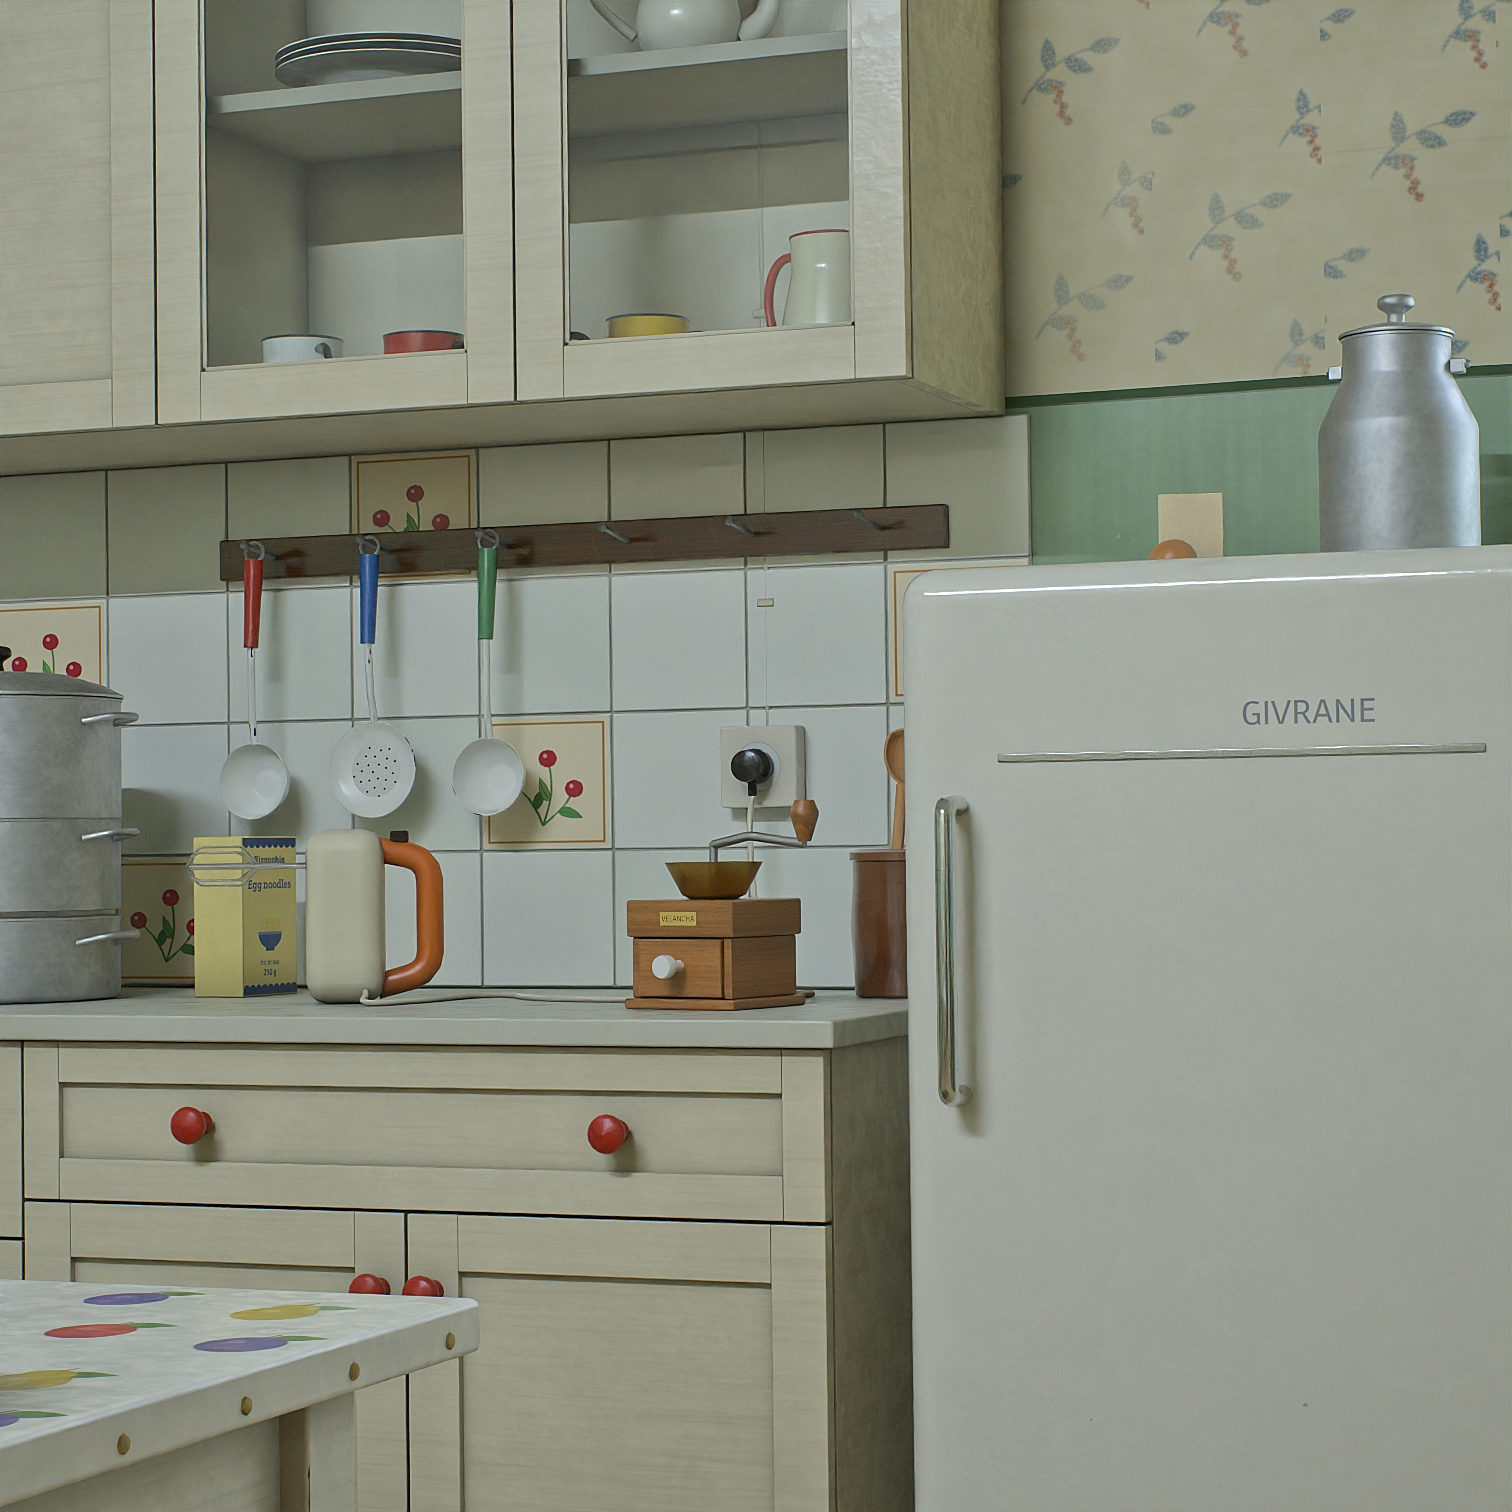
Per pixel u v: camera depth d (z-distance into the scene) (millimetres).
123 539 3775
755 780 3444
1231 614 2728
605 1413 2948
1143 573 2761
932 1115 2811
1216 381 3333
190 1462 1707
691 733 3521
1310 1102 2697
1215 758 2731
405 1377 3011
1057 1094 2772
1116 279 3372
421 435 3515
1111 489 3369
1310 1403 2691
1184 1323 2730
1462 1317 2649
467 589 3619
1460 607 2662
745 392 3215
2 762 3362
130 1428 1526
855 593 3458
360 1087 3042
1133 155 3369
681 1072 2921
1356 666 2691
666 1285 2930
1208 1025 2728
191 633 3741
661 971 3051
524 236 3267
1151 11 3365
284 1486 1791
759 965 3089
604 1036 2935
